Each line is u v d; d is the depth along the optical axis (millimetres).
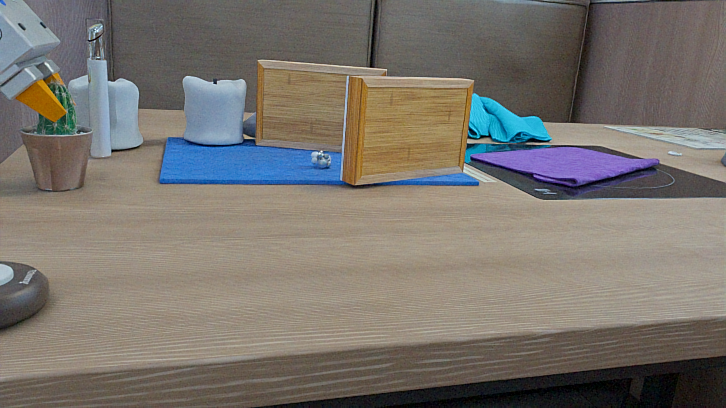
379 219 491
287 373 282
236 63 1457
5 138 1543
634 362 345
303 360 282
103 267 358
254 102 1493
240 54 1454
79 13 1513
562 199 604
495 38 1629
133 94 663
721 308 367
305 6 1468
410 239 448
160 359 266
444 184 622
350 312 324
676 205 612
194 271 362
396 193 576
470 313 334
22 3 504
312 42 1499
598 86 1736
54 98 474
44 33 497
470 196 586
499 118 967
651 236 501
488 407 1518
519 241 463
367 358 292
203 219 458
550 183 668
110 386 259
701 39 1400
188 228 436
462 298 353
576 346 329
